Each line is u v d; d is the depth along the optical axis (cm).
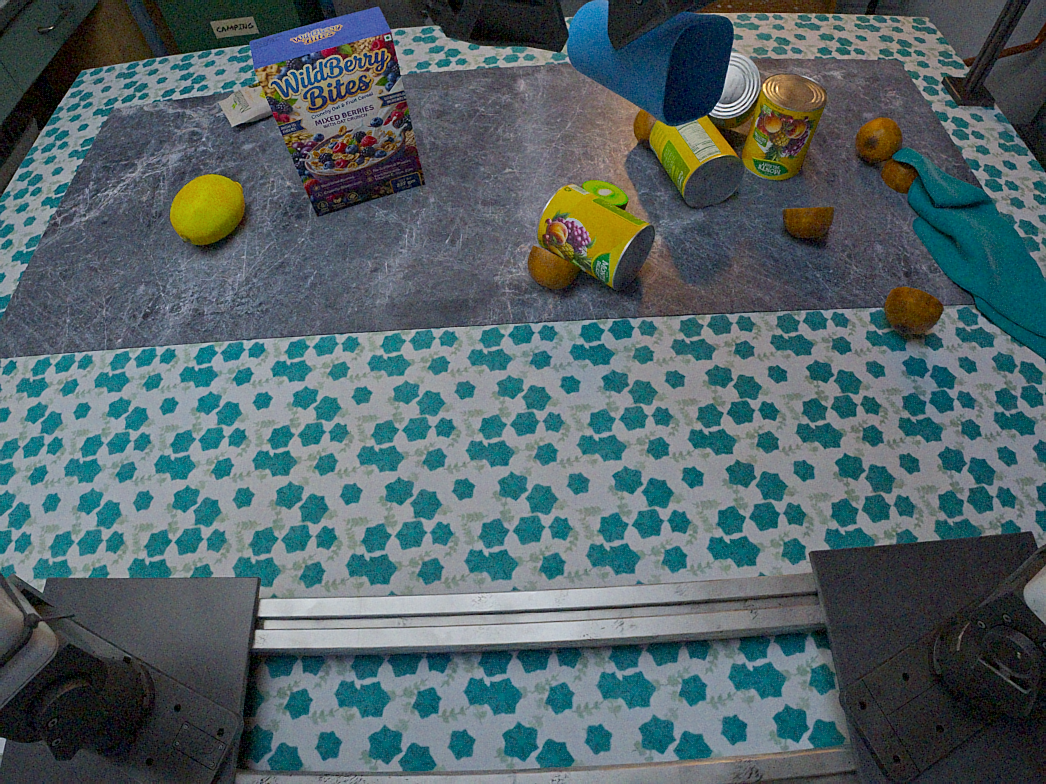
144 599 45.7
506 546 51.8
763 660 46.3
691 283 65.2
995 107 80.8
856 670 41.4
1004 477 52.8
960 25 146.5
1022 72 146.8
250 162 78.7
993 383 57.9
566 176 74.4
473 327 63.5
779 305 63.3
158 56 160.2
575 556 51.1
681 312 63.2
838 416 56.7
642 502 53.3
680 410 57.7
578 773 39.5
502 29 32.1
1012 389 57.4
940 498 52.2
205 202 65.8
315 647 44.2
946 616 42.8
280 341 63.6
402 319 64.1
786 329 62.0
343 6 130.2
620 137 77.9
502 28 32.1
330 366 61.7
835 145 76.2
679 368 60.0
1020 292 63.0
